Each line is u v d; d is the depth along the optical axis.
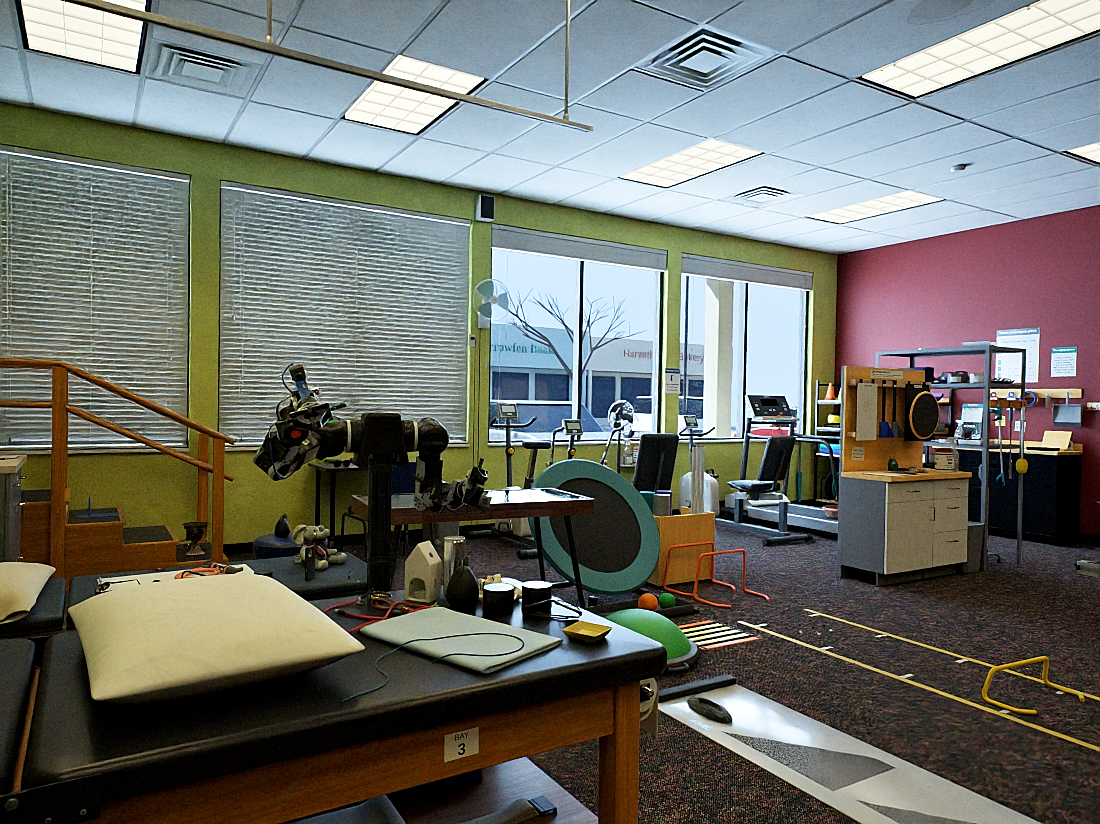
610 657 1.573
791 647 4.045
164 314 5.855
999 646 4.153
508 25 4.023
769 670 3.687
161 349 5.854
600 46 4.239
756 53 4.294
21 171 5.382
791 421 8.608
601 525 4.964
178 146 5.856
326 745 1.253
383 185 6.702
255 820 1.239
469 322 7.201
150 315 5.811
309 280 6.420
